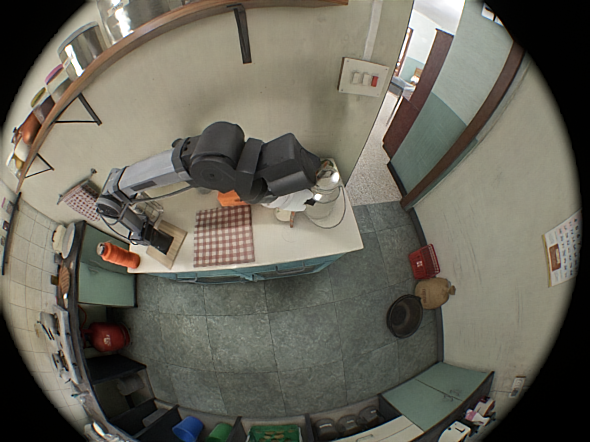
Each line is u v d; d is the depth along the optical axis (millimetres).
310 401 898
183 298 1294
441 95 742
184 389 890
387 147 1906
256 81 384
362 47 279
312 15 199
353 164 813
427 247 1314
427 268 1337
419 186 1301
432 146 1078
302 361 1083
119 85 228
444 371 649
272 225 606
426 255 1332
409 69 2571
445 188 1043
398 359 1001
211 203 648
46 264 399
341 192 659
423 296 1110
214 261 547
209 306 1277
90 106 215
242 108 466
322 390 947
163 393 816
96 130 307
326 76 385
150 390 774
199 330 1181
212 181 183
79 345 333
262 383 992
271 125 551
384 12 147
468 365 476
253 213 627
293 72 370
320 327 1205
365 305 1259
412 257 1403
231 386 964
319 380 995
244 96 426
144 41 134
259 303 1297
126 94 269
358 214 1608
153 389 812
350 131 607
